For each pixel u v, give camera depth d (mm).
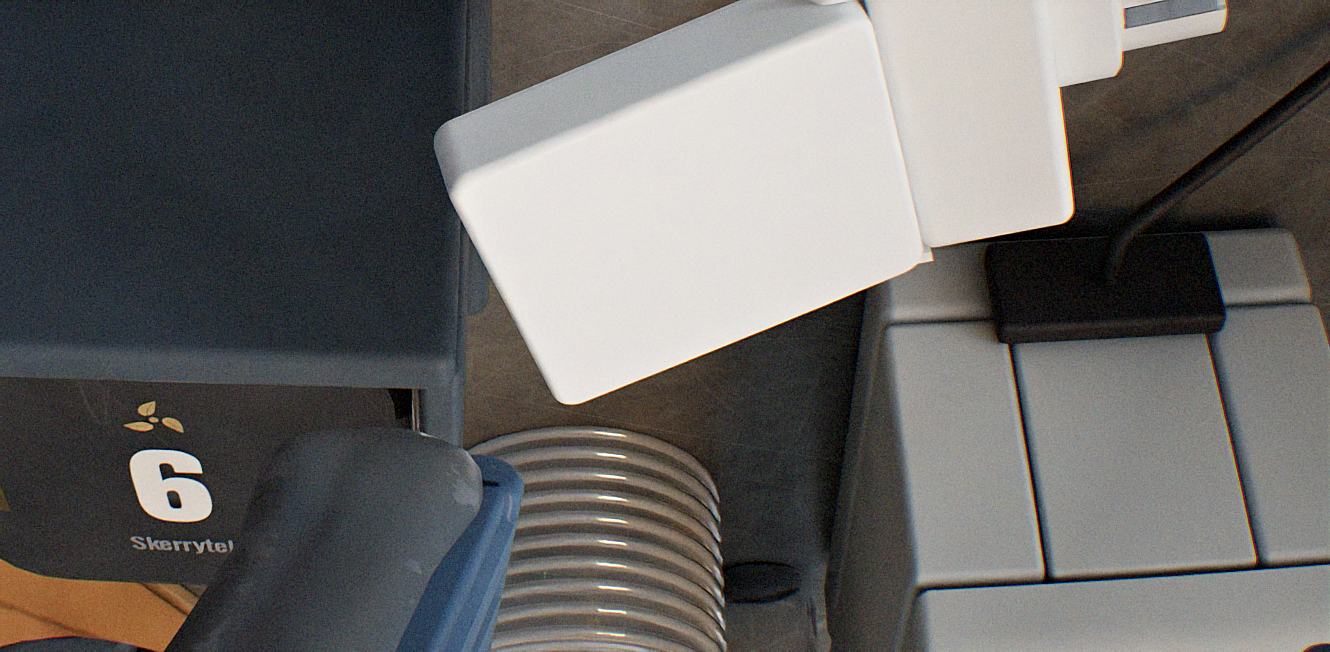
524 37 442
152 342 334
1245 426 427
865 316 495
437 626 85
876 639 480
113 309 339
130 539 414
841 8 249
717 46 253
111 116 370
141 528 410
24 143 367
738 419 560
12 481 399
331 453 96
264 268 343
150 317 338
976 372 451
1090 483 426
